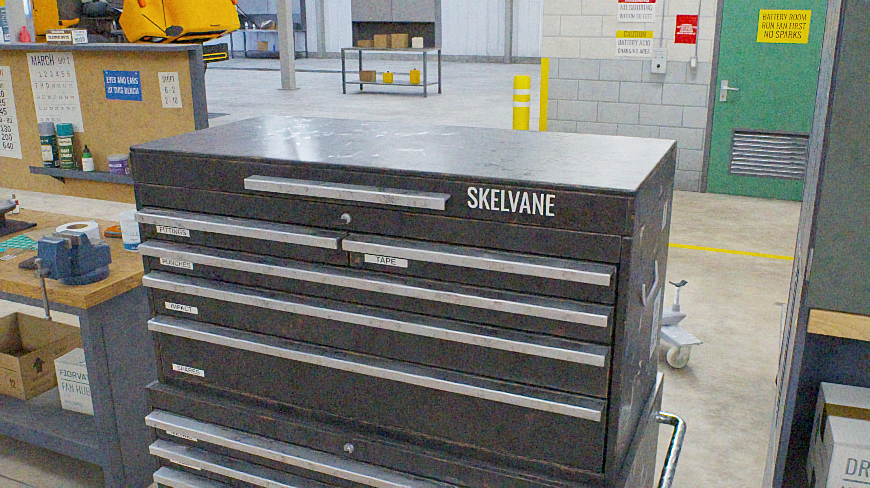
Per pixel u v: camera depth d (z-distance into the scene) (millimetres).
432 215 1346
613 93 7636
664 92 7438
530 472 1406
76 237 2657
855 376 1702
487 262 1292
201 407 1668
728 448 3271
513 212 1283
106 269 2769
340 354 1495
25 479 3079
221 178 1508
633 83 7532
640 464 1551
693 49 7226
